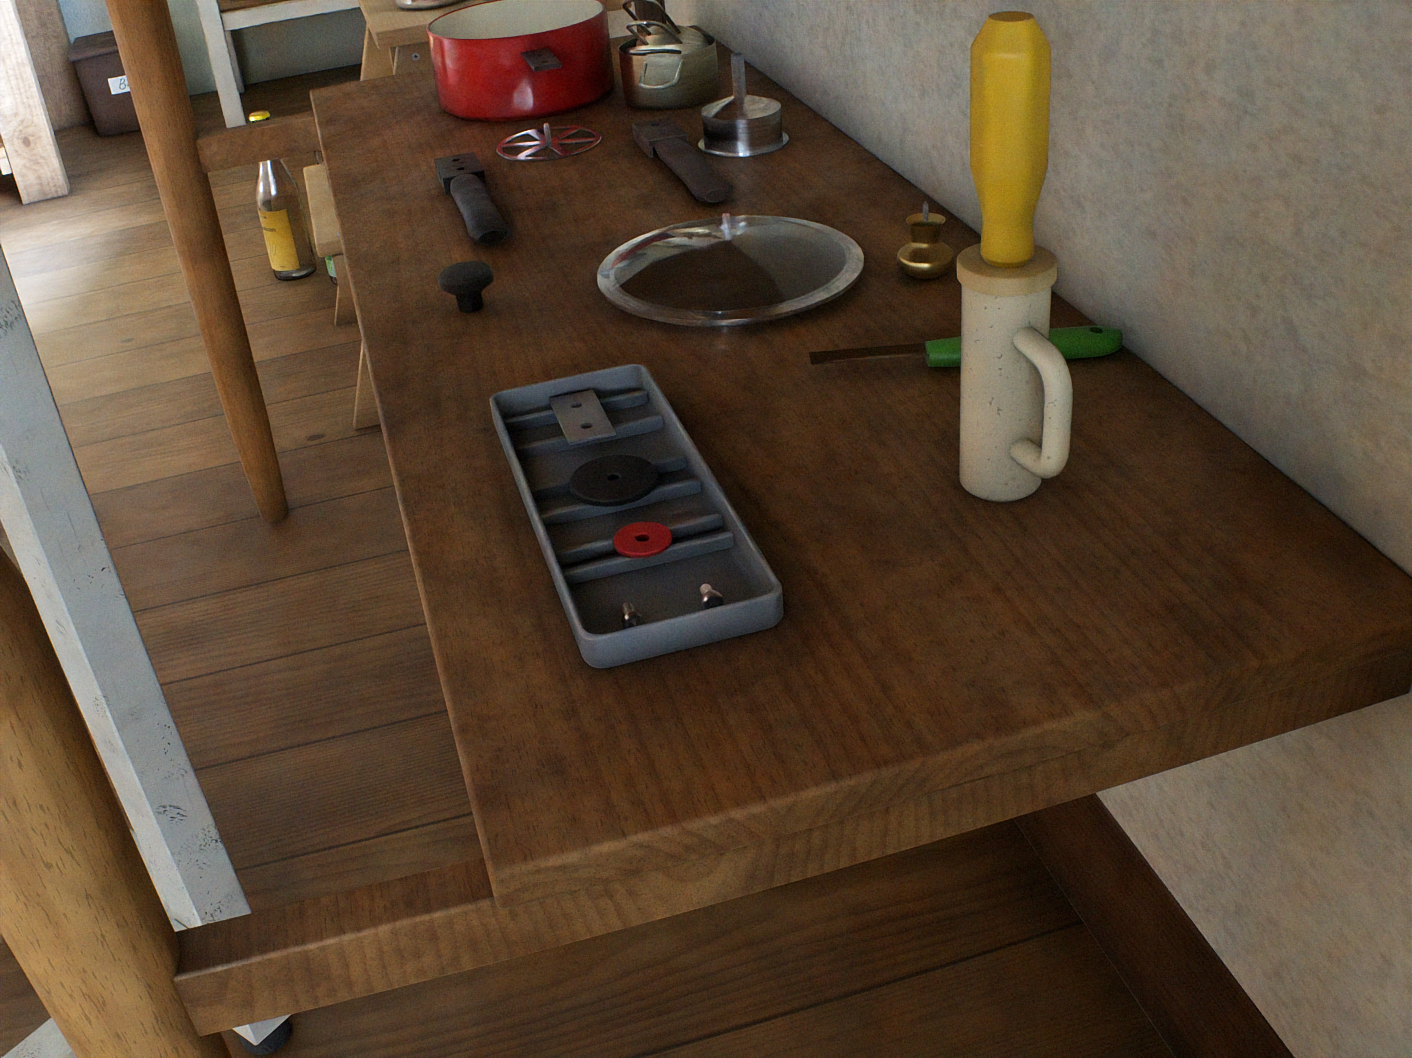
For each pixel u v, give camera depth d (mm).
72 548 734
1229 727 575
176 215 1362
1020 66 542
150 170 2732
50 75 3009
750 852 530
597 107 1228
